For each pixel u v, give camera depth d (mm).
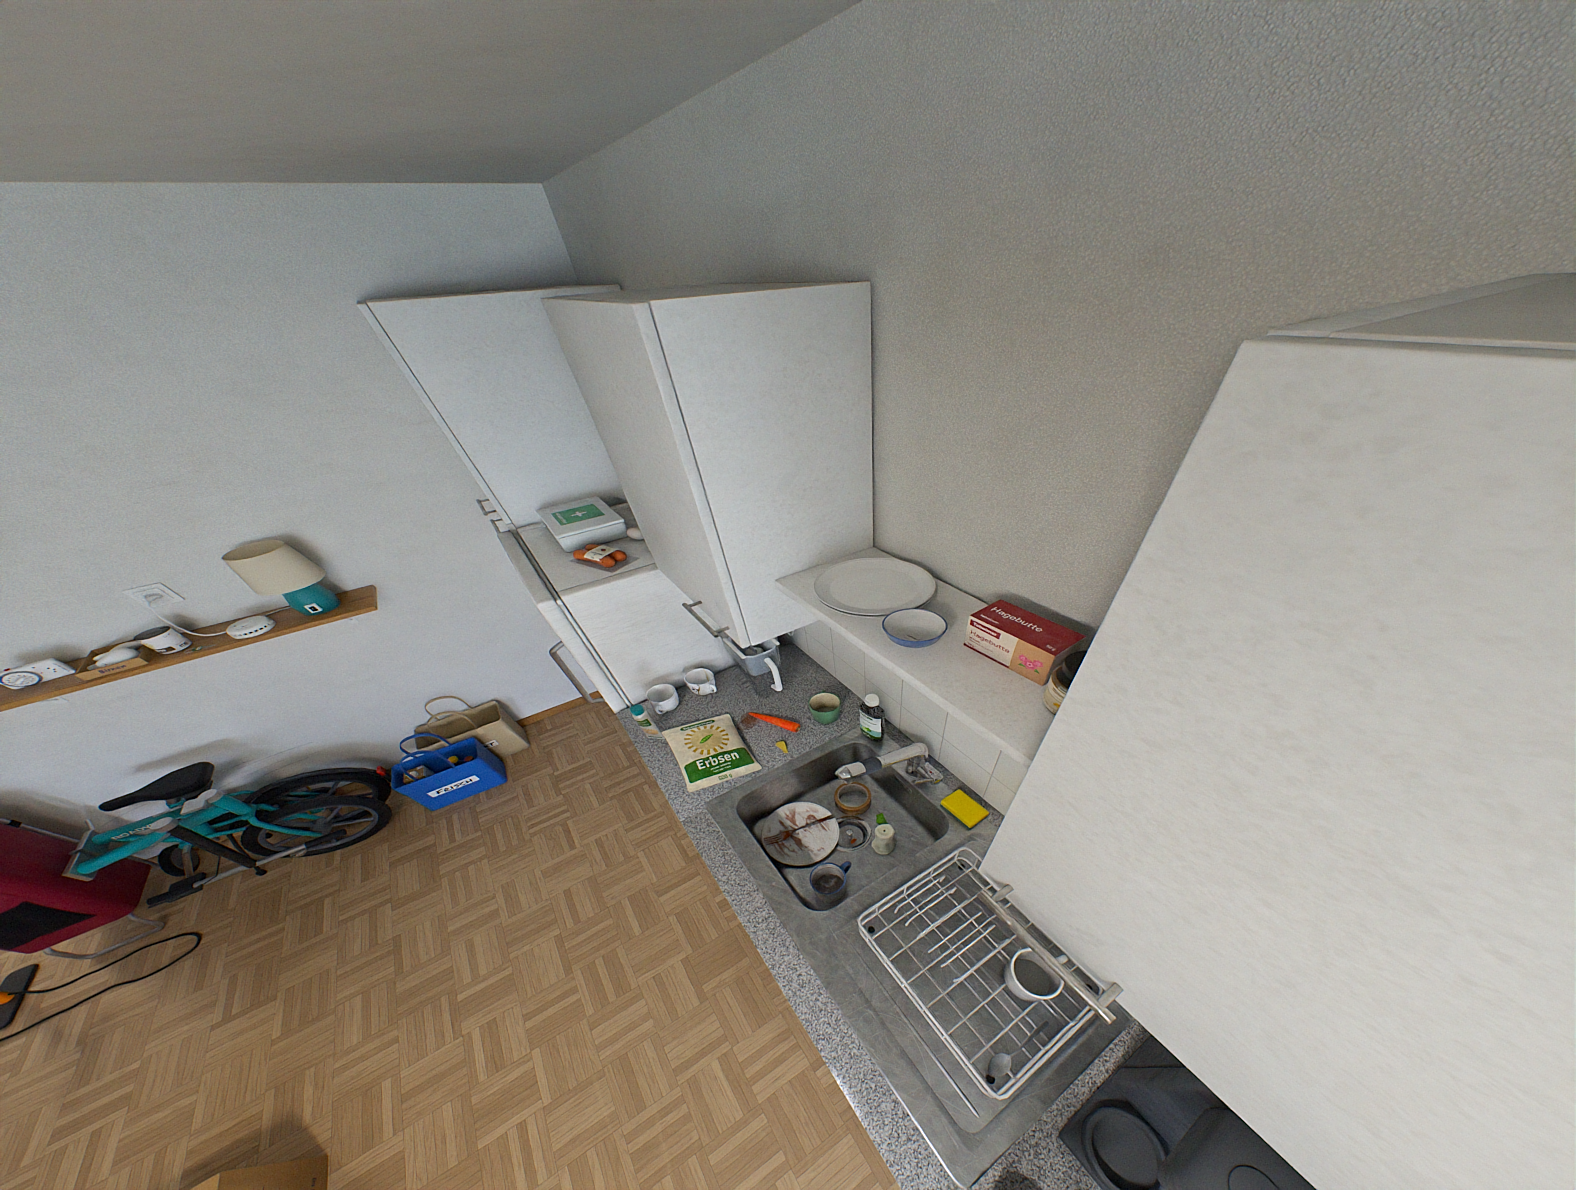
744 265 901
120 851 1647
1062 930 529
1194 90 373
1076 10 400
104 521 1405
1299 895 273
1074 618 726
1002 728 623
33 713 1581
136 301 1209
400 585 1899
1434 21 288
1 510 1300
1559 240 293
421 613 2002
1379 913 242
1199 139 384
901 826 1373
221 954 1781
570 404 1462
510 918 1830
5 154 853
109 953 1803
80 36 493
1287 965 306
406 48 561
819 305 668
